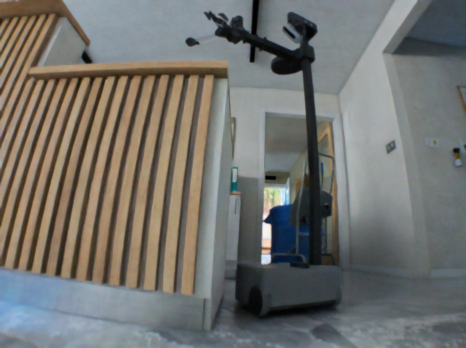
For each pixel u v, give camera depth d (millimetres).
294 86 3375
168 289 539
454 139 1947
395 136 2022
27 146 643
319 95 3447
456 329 539
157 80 732
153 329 537
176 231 579
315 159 1062
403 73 2151
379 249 2178
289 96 3432
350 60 2758
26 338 384
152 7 2194
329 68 2941
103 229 577
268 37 2547
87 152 637
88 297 574
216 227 634
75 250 565
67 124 688
